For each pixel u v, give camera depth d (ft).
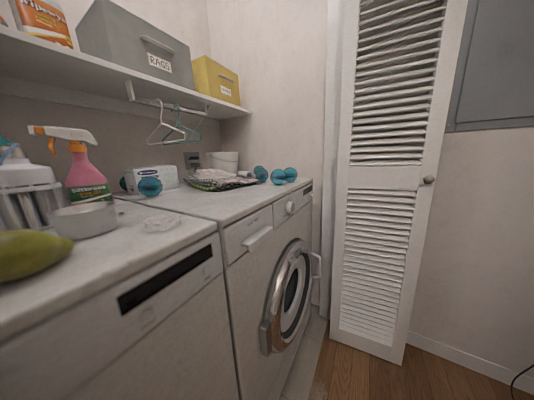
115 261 0.734
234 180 2.252
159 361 0.882
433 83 1.905
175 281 0.909
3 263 0.564
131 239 0.934
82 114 2.275
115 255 0.781
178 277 0.922
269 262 1.862
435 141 1.990
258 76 3.493
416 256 2.340
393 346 2.769
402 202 2.266
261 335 1.759
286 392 2.570
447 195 2.444
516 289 2.305
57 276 0.651
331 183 3.012
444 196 2.463
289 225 2.279
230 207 1.454
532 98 1.884
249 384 1.692
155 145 3.074
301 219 2.695
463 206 2.386
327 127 2.841
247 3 3.275
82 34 1.994
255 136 3.848
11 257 0.576
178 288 0.929
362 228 2.562
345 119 2.312
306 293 2.836
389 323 2.743
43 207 1.104
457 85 2.149
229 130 4.187
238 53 3.604
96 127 2.399
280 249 2.087
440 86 1.870
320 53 2.848
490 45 1.946
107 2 1.698
